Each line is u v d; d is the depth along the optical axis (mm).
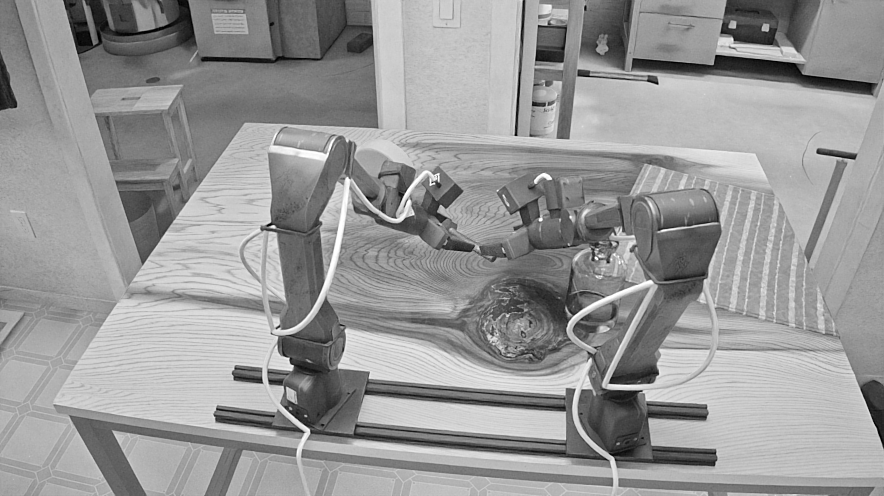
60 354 2345
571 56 3021
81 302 2505
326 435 1034
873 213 1811
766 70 4428
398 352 1175
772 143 3617
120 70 4384
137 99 2928
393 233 1445
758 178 1632
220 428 1039
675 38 4149
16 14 1804
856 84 4311
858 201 1826
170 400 1080
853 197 1859
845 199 1911
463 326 1226
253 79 4217
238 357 1160
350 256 1383
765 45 4279
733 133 3697
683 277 742
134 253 2448
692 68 4408
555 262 1371
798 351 1171
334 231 1450
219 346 1180
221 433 1045
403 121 1851
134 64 4459
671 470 982
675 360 1159
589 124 3748
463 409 1078
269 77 4237
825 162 3467
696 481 991
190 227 1459
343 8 4801
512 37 1667
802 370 1134
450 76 1765
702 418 1050
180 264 1358
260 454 2041
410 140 1761
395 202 1143
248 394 1095
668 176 1626
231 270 1345
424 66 1758
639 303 811
